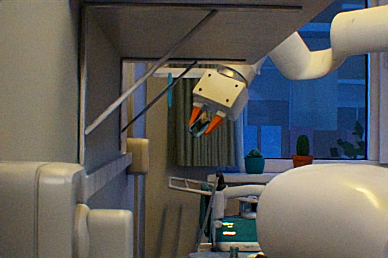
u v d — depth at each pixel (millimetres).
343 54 1543
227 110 1618
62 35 655
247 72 1645
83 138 767
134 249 2033
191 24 925
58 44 633
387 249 445
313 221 484
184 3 772
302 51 1638
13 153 454
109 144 1190
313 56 1666
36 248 356
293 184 512
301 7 775
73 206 369
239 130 2960
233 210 3026
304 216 490
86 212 386
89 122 890
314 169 524
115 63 1295
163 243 3017
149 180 3019
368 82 3161
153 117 3022
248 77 1649
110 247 380
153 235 3017
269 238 520
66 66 685
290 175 527
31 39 508
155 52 1264
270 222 518
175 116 2985
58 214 356
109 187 1199
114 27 959
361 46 1503
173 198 3020
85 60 770
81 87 768
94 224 381
